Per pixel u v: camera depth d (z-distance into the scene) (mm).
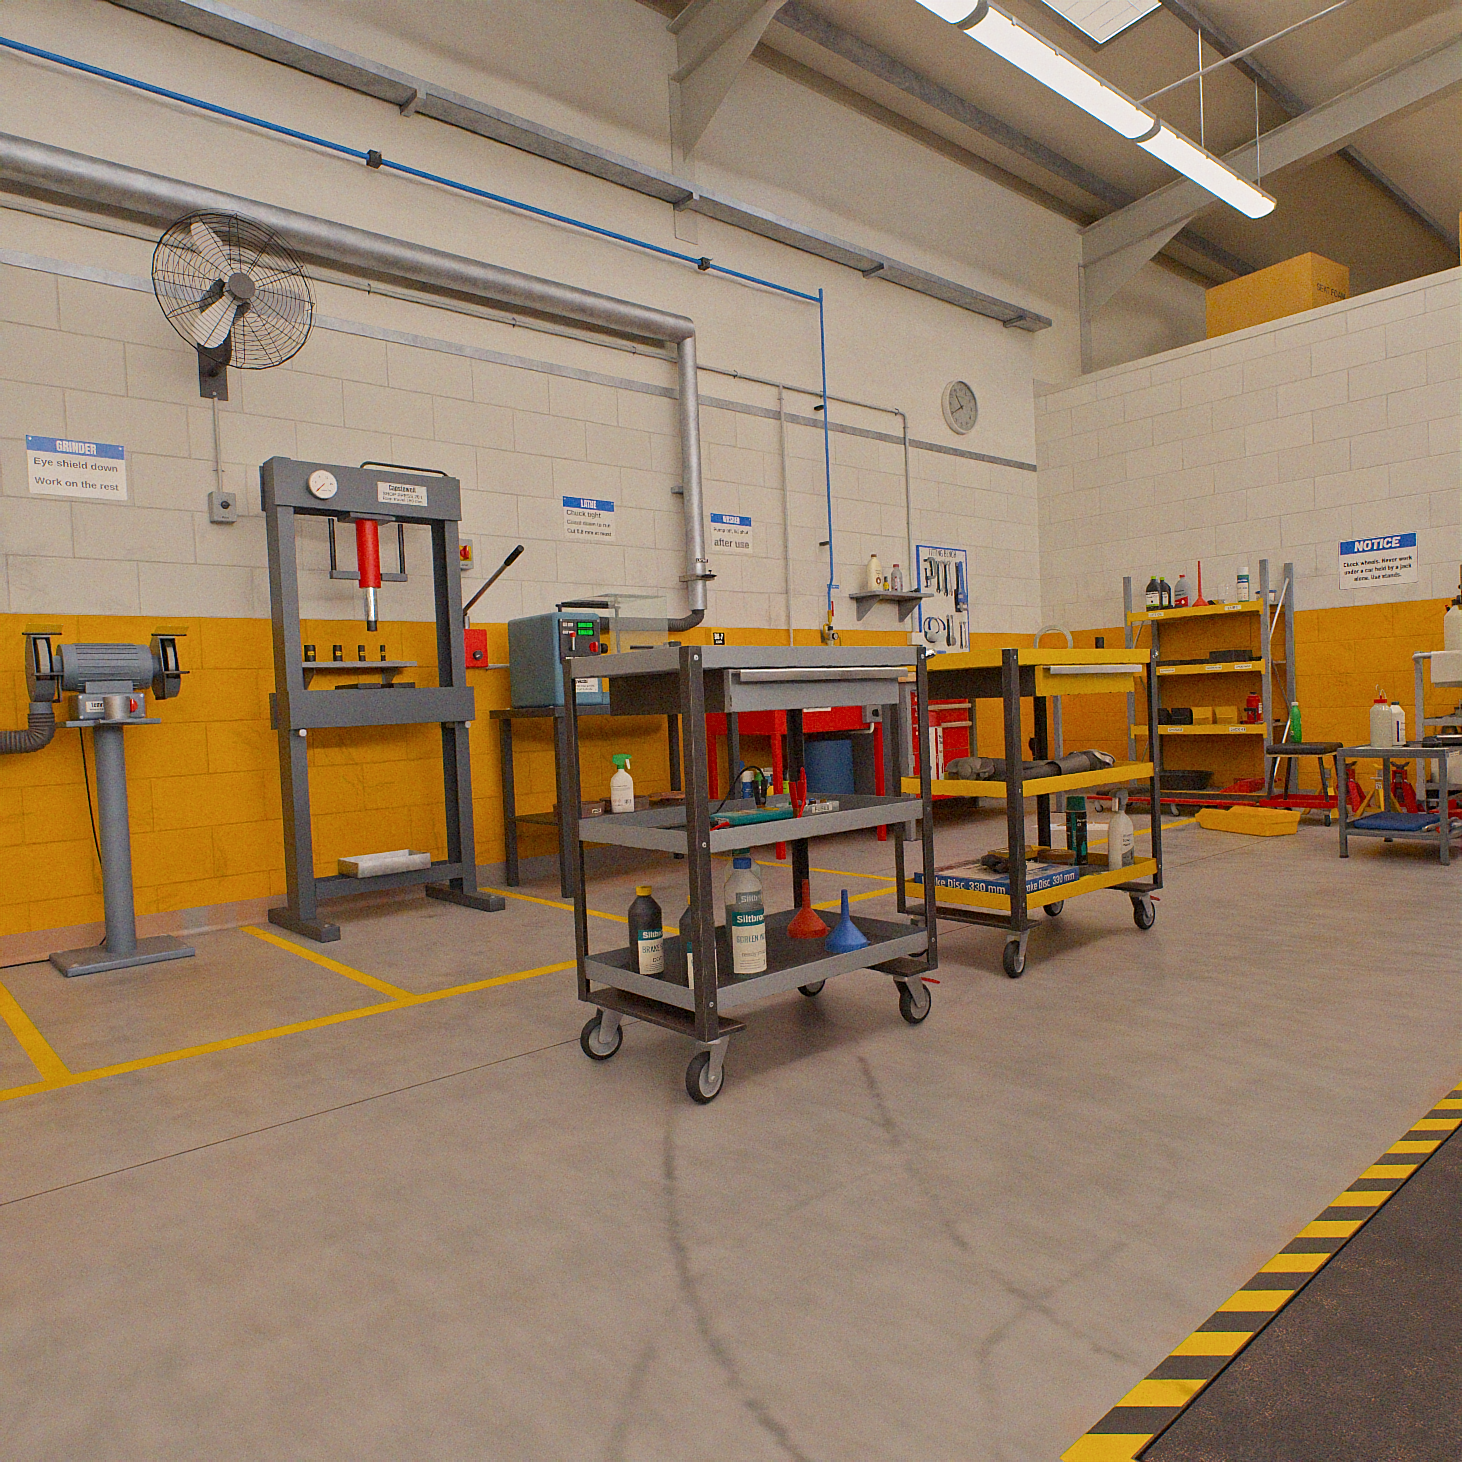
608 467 5219
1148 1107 1944
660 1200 1661
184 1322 1378
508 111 4859
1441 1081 2006
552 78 5016
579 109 5117
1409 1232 1469
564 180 5058
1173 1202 1583
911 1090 2078
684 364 5367
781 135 6026
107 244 3779
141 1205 1721
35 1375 1278
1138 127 5410
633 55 5334
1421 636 5947
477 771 4737
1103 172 7623
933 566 6859
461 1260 1505
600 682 4509
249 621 4094
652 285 5406
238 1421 1178
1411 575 5967
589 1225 1591
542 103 4979
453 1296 1412
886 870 4713
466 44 4720
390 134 4482
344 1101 2151
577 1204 1660
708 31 5329
